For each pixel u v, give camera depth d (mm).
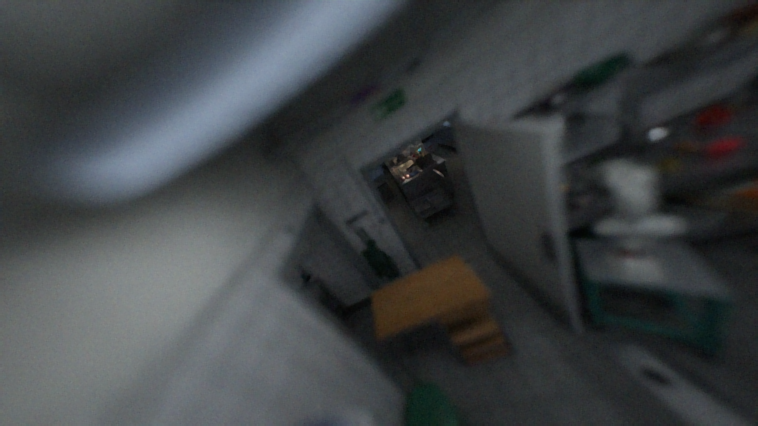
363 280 2973
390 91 1779
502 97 1863
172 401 588
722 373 1583
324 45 410
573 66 1805
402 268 2890
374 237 2579
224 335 741
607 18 1693
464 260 2969
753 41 1869
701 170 1680
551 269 1615
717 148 1699
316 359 1067
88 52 670
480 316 1888
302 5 322
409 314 1715
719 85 1985
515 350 1972
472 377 1973
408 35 1614
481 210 2270
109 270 596
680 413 1591
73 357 509
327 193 2233
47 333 501
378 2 1474
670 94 1979
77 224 598
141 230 688
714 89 1996
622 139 1870
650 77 1801
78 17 591
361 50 1638
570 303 1676
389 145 2005
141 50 343
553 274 1631
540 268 1757
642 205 1275
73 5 569
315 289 2784
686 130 1672
